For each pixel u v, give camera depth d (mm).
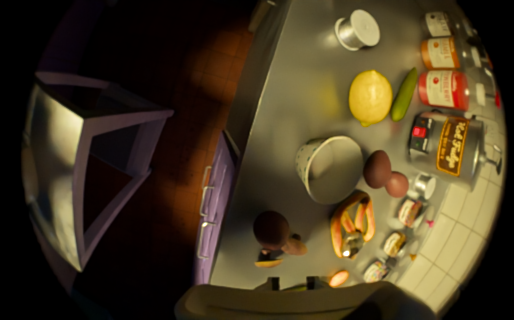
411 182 432
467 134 222
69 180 212
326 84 297
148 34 881
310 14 261
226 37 1022
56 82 310
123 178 1032
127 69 898
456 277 229
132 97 773
